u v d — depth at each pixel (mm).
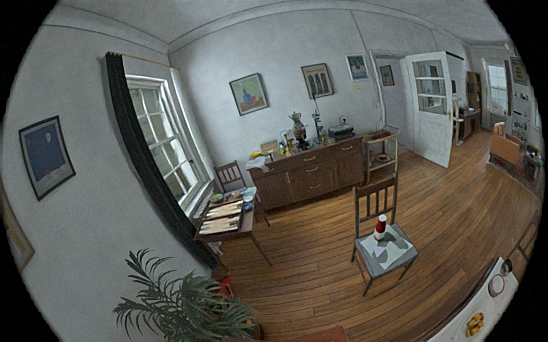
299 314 920
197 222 1642
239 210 1509
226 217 1455
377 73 1835
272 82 1952
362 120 2193
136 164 921
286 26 1586
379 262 750
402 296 676
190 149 2043
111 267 484
